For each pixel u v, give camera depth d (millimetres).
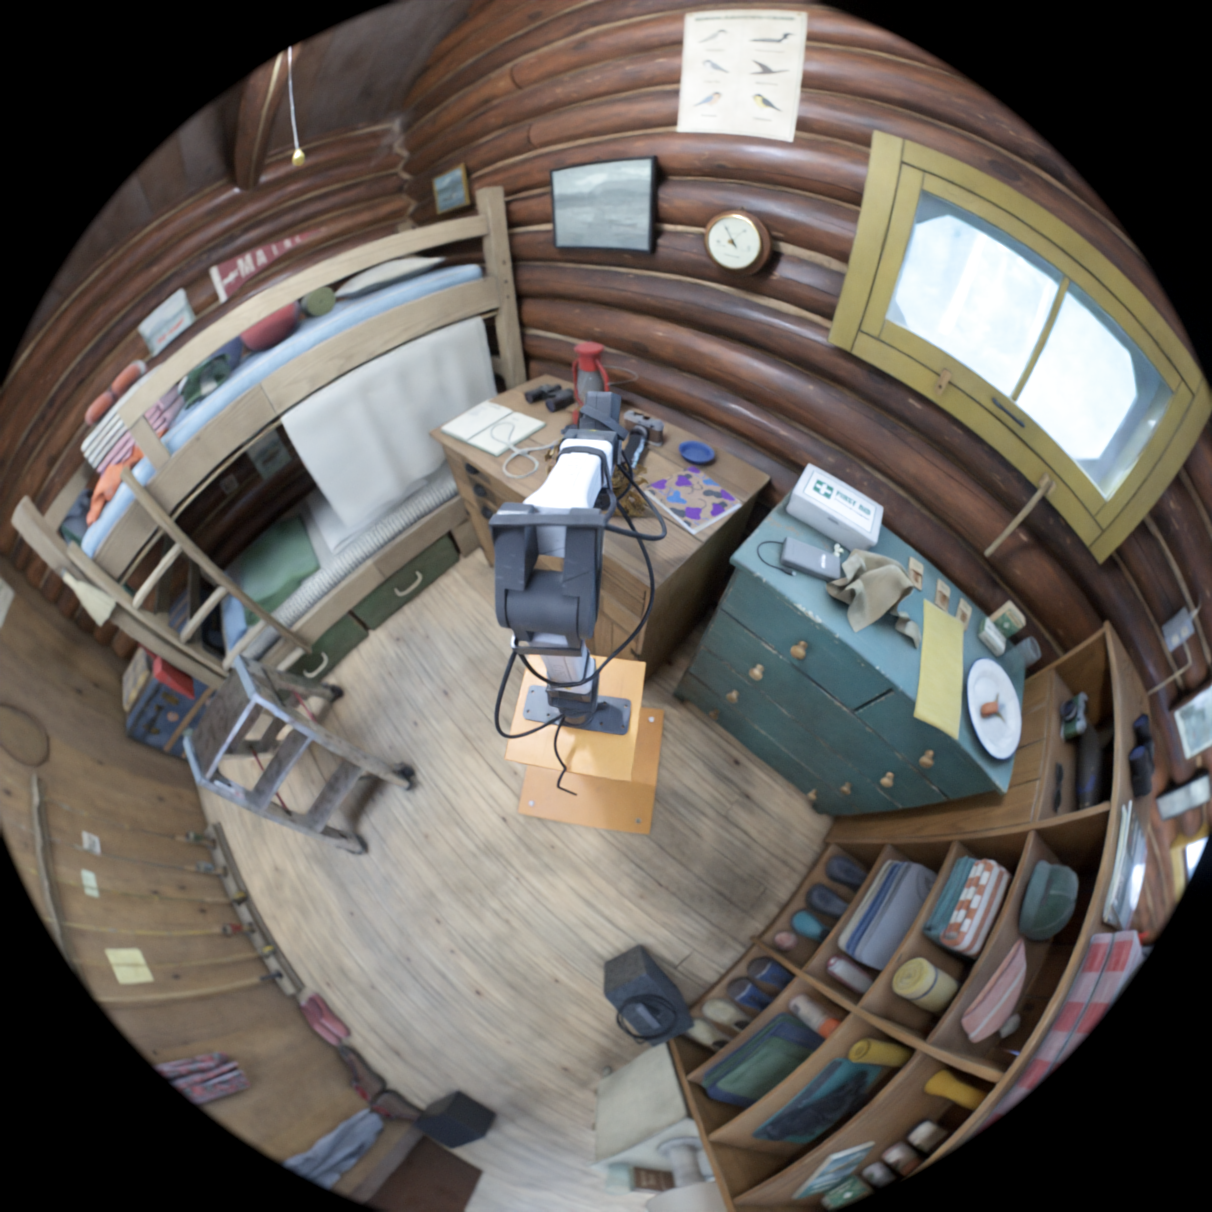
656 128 367
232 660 979
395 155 618
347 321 758
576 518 286
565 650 373
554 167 570
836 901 910
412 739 1425
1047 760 364
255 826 1094
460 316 1015
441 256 1172
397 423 1971
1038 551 469
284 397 733
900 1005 304
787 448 915
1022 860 277
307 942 831
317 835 928
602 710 667
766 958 851
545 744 643
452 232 729
